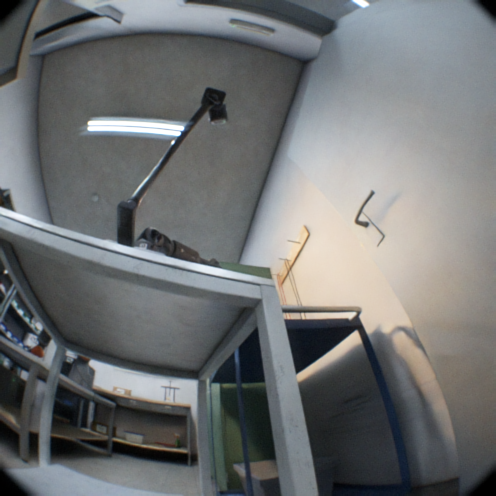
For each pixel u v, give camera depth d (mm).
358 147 652
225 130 2005
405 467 206
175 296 316
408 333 494
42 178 1864
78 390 921
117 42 1104
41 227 203
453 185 296
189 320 367
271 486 315
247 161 2263
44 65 874
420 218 399
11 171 1177
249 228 2877
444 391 221
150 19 801
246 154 2208
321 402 799
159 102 1697
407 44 299
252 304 299
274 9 696
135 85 1512
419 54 275
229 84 1679
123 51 1205
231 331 389
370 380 580
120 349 466
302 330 580
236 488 500
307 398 916
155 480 702
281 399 182
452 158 288
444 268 318
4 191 1000
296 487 97
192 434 2028
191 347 453
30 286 278
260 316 284
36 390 1390
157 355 488
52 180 1941
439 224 341
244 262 2896
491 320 173
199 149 2110
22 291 248
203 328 391
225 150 2153
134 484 515
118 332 396
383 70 452
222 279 292
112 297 309
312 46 1059
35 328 1588
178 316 356
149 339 418
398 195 475
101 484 138
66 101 1358
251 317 324
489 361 144
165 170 2212
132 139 1902
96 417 1670
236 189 2481
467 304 242
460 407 159
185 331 396
